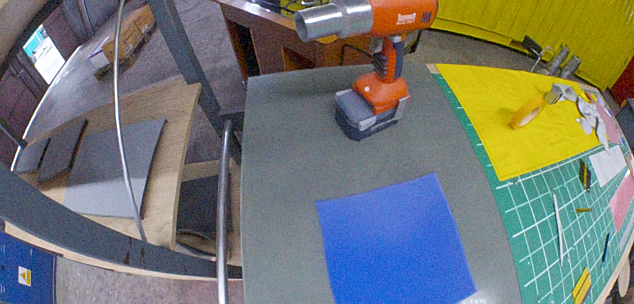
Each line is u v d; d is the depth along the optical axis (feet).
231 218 2.194
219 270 1.093
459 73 1.670
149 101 1.378
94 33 11.572
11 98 4.105
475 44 7.336
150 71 6.654
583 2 3.393
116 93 0.647
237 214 2.217
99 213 0.881
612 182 1.033
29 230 0.191
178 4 10.398
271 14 2.853
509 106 1.493
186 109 1.308
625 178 1.014
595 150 1.260
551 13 4.897
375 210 1.093
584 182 1.069
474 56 6.824
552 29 5.533
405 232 1.034
